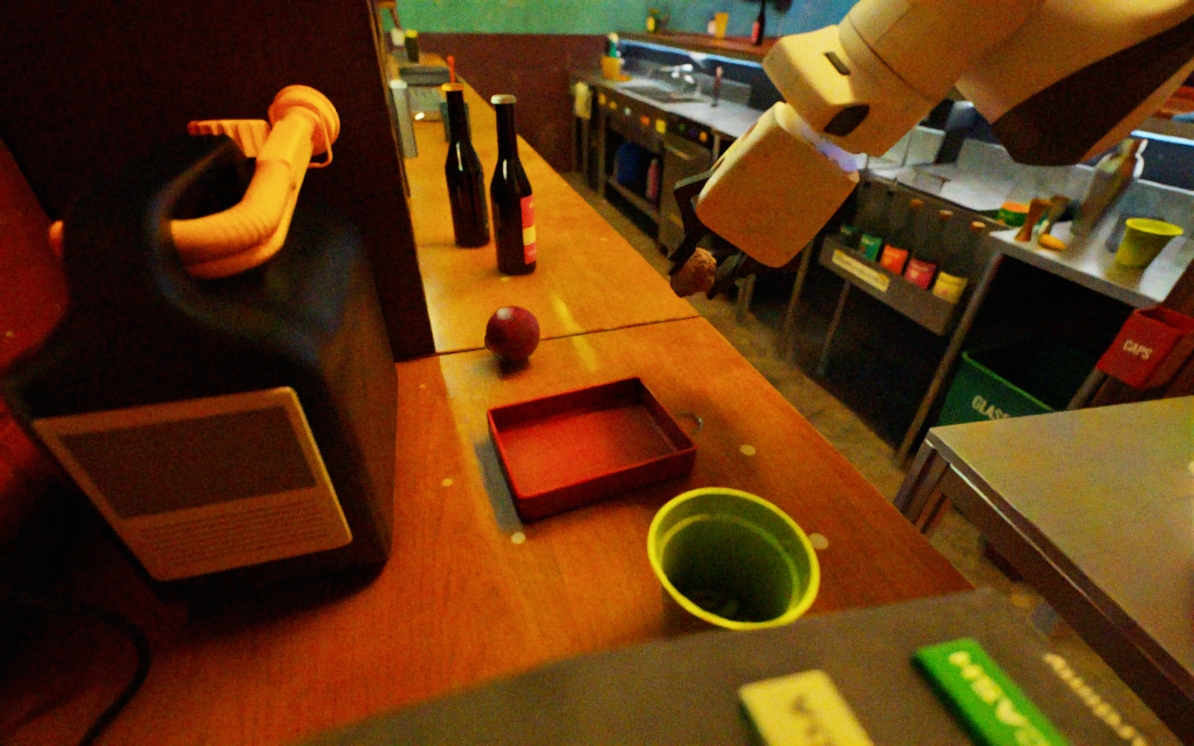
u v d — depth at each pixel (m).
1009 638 0.202
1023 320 1.792
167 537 0.297
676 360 0.616
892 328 2.315
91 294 0.224
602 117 3.884
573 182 4.611
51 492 0.387
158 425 0.259
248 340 0.250
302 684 0.317
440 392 0.556
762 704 0.141
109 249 0.225
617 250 0.887
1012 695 0.170
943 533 1.592
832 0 4.775
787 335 2.275
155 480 0.275
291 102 0.387
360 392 0.349
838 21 4.897
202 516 0.295
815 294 2.744
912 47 0.329
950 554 1.530
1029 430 0.591
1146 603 0.419
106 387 0.242
